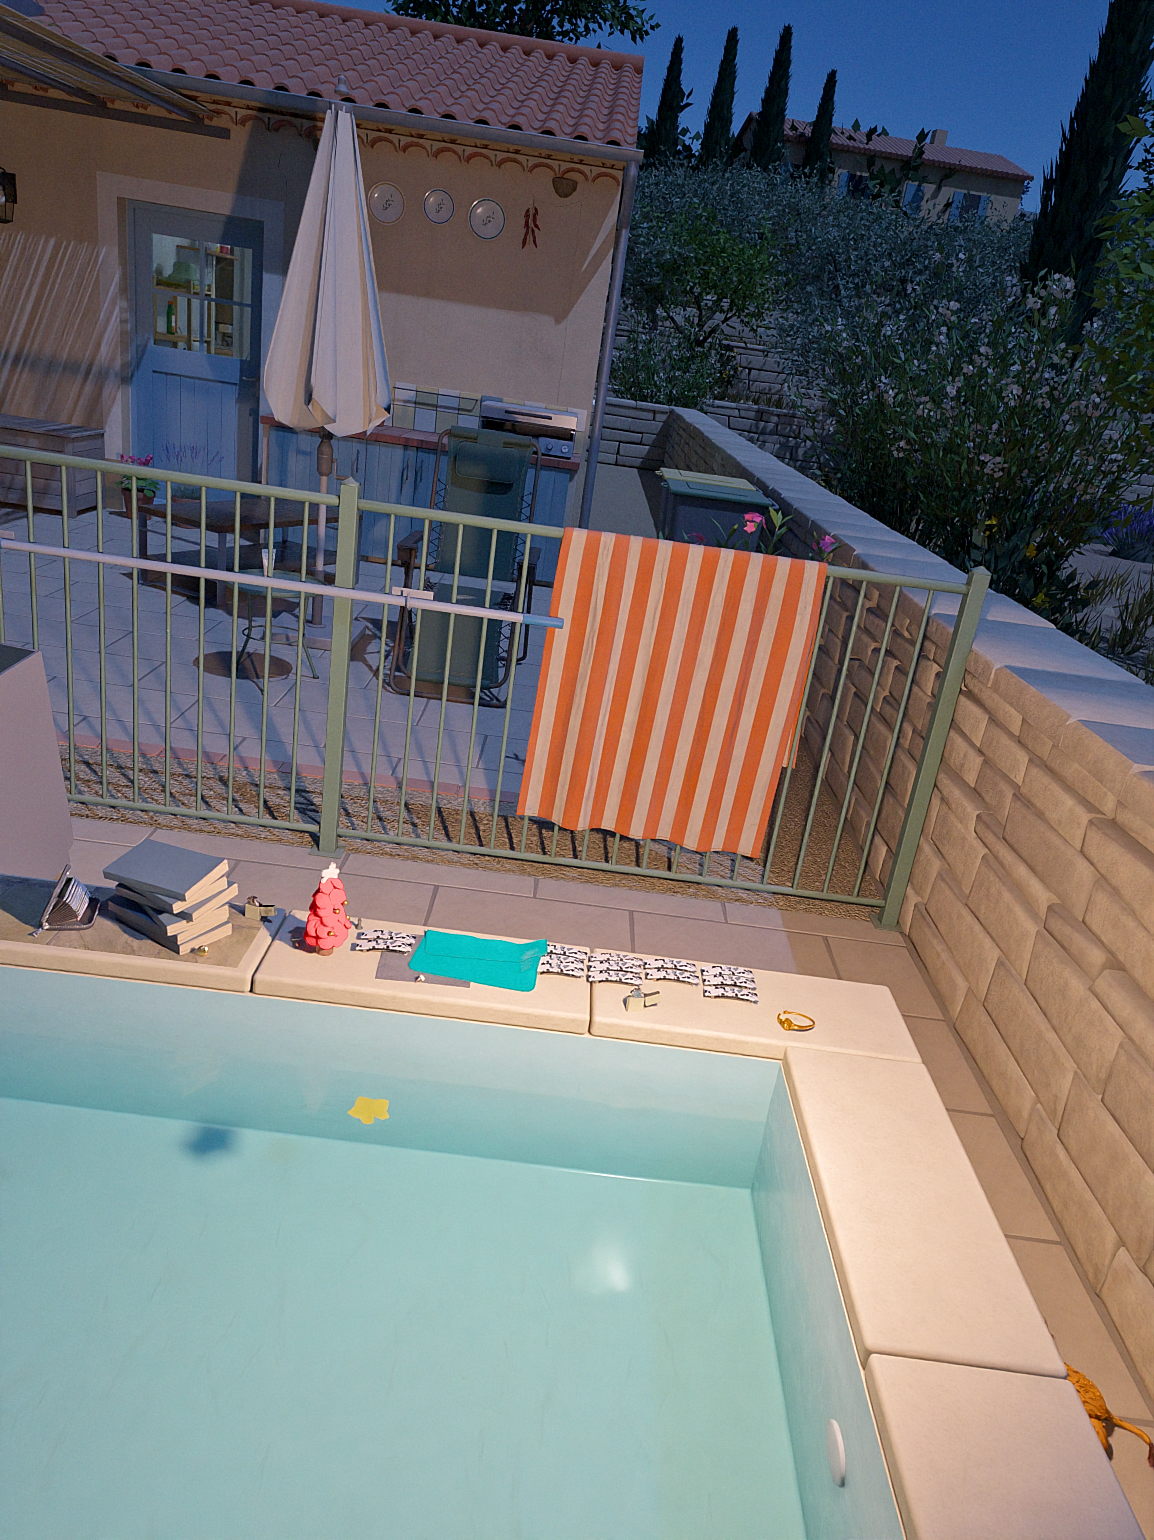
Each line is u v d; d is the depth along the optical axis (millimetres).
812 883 3848
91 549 7028
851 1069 1909
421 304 7819
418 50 9843
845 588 4904
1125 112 16875
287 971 1951
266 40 8576
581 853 3817
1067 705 2727
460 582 7656
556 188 7519
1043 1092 2522
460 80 8502
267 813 3773
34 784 2889
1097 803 2446
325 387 5145
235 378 8211
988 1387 1340
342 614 3275
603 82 9360
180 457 8423
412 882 3449
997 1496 1212
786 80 47646
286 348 5252
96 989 1939
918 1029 3055
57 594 5946
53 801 2981
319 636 5666
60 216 7673
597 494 13429
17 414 8126
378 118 7093
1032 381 8255
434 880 3477
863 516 6168
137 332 8114
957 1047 2998
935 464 9314
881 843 3922
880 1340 1379
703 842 3481
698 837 3472
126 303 7971
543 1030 1959
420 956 2052
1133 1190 2133
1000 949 2853
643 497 13788
